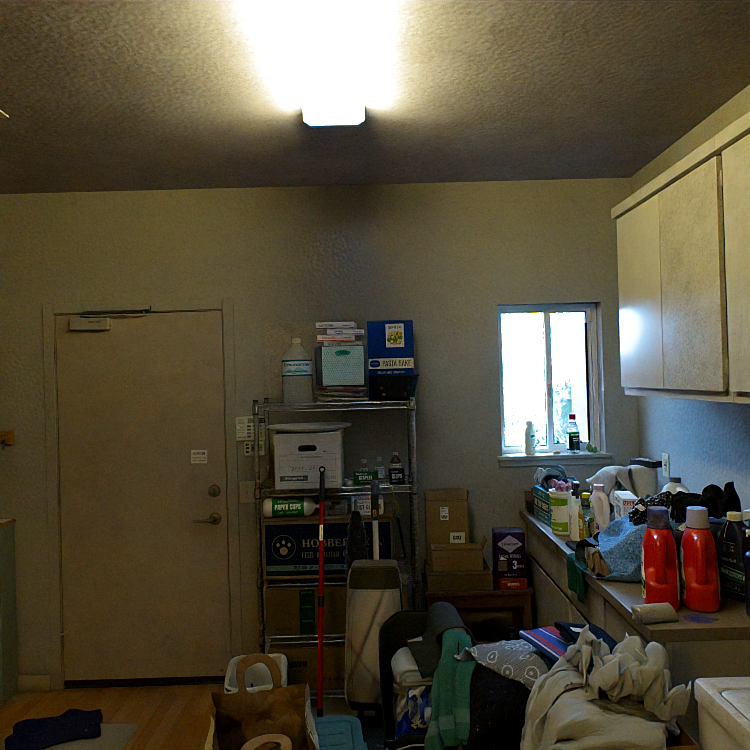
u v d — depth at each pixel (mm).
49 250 3622
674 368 2437
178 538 3615
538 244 3636
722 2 1918
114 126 2714
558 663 1812
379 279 3630
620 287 2947
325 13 1783
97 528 3613
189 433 3620
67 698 3497
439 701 2285
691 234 2279
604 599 2381
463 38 2082
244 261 3627
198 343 3624
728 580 2124
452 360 3629
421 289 3631
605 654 1734
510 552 3310
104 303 3612
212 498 3618
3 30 1960
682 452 3112
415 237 3633
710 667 1914
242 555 3614
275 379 3606
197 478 3618
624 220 2879
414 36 2061
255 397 3621
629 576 2294
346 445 3622
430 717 2244
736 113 2575
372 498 2989
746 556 1963
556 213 3638
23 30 1963
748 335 1949
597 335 3706
